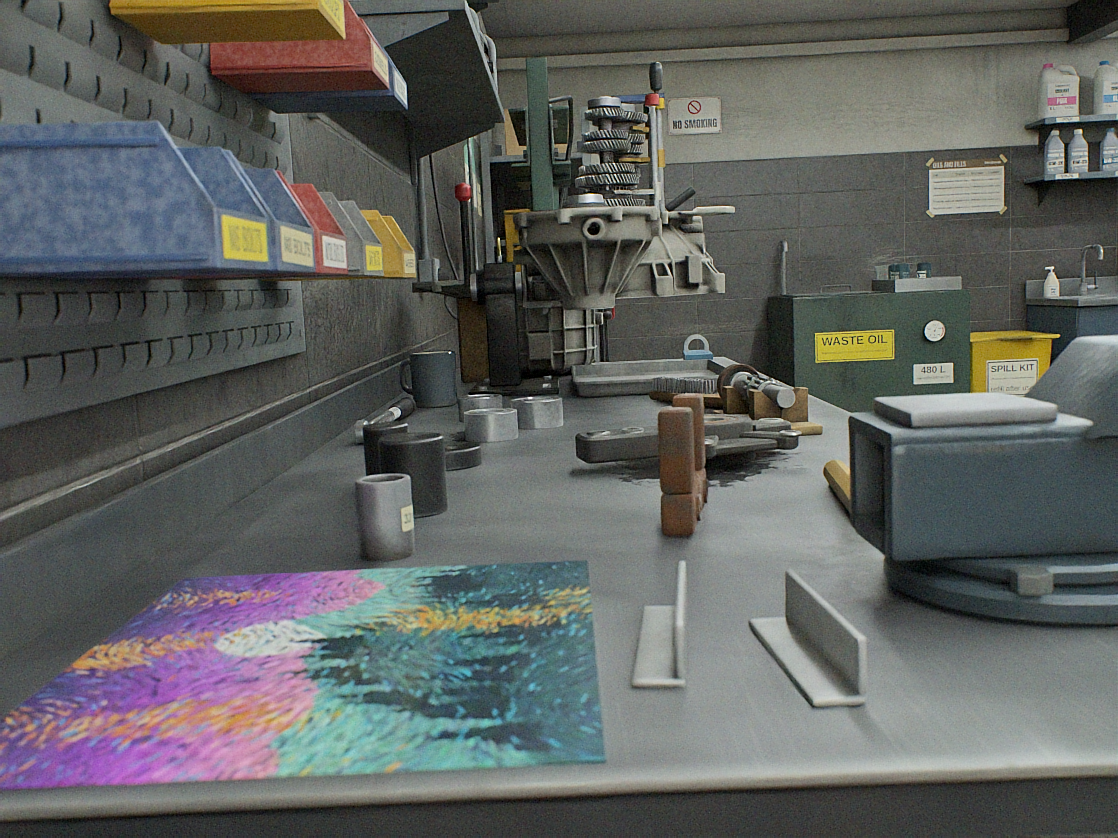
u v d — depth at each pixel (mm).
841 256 6243
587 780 443
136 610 721
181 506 925
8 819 446
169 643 644
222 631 663
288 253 708
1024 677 531
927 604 652
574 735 485
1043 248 6228
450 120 2566
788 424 1221
